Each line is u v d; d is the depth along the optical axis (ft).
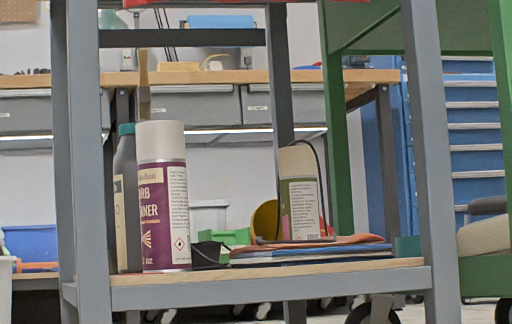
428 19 3.991
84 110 3.602
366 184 13.585
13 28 12.739
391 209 11.161
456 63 13.014
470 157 12.411
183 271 3.909
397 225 11.157
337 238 4.401
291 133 6.208
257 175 13.325
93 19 3.649
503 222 4.255
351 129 13.734
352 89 11.622
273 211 5.529
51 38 5.906
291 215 5.111
